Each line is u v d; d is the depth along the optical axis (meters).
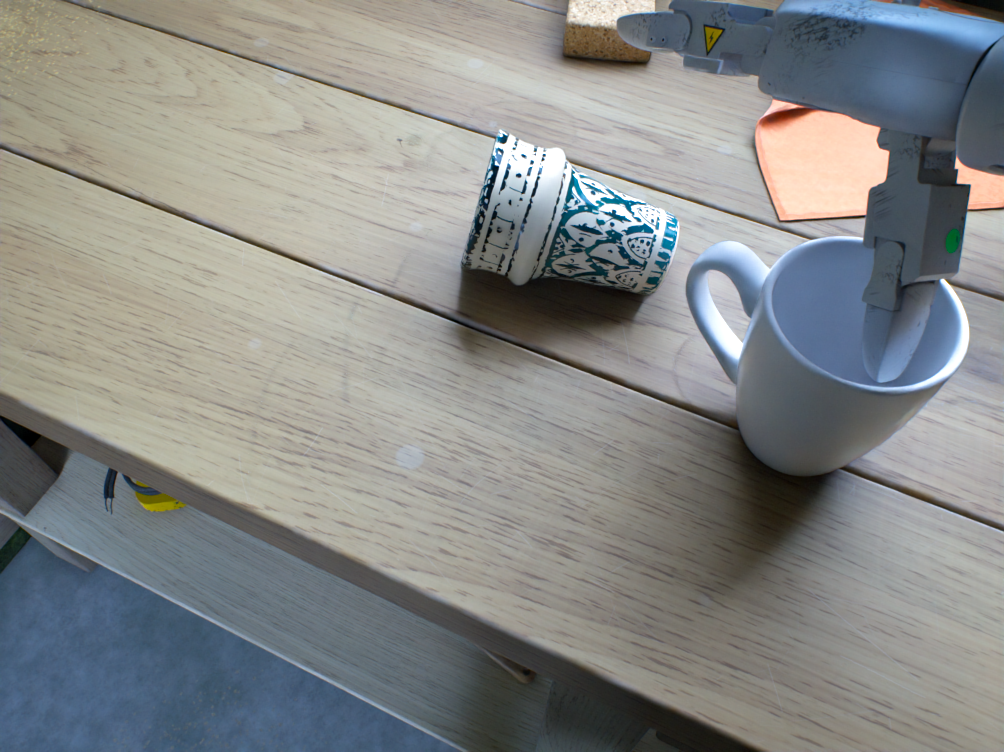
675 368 0.446
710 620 0.370
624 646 0.363
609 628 0.368
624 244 0.433
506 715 0.966
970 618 0.371
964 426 0.426
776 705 0.350
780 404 0.351
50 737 1.153
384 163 0.534
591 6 0.581
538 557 0.386
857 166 0.531
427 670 0.994
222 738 1.153
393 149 0.541
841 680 0.356
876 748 0.341
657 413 0.430
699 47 0.340
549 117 0.559
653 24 0.361
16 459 1.050
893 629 0.368
